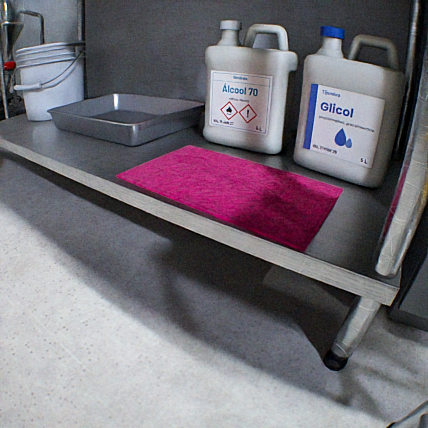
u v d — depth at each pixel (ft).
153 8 3.100
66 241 2.202
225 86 1.989
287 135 2.171
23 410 1.007
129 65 3.663
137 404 1.149
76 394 1.148
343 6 2.073
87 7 3.643
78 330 1.492
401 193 0.862
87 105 2.964
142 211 2.642
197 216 1.370
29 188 2.979
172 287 1.852
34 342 1.369
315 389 1.223
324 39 1.590
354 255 1.119
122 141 2.163
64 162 1.892
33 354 1.300
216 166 1.831
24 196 2.816
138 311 1.661
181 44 3.126
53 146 2.197
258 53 1.770
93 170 1.775
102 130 2.228
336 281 1.091
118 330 1.526
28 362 1.250
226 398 1.203
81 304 1.665
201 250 2.194
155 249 2.183
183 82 3.329
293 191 1.572
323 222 1.333
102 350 1.397
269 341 1.501
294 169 1.874
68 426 0.993
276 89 1.843
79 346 1.399
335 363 1.300
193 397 1.204
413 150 0.789
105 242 2.224
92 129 2.301
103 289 1.794
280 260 1.205
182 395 1.211
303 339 1.503
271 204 1.441
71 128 2.487
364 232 1.264
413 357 1.303
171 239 2.298
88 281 1.844
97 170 1.775
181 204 1.440
